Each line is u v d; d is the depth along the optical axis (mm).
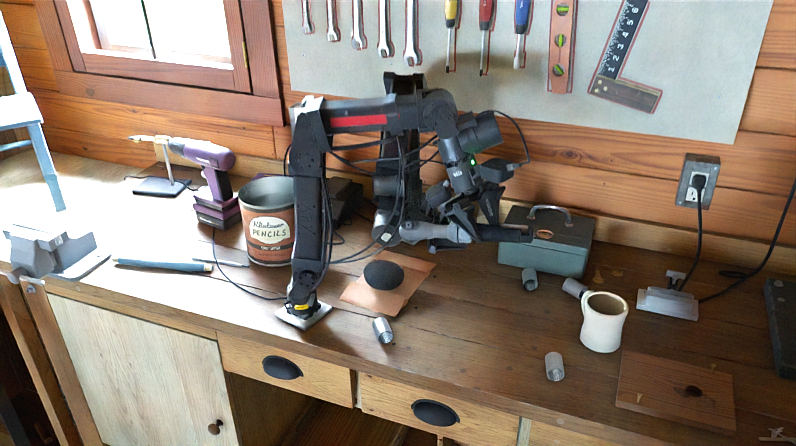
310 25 1568
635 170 1468
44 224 1429
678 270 1452
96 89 1974
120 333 1544
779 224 1314
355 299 1367
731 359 1196
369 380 1280
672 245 1500
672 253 1510
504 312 1328
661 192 1470
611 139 1454
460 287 1408
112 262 1516
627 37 1296
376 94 1591
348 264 1494
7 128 1649
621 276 1435
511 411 1131
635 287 1398
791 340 1189
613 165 1482
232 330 1323
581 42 1344
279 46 1669
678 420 1062
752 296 1363
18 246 1393
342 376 1306
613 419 1074
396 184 1234
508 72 1435
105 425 1806
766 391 1124
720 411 1065
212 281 1442
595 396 1120
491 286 1409
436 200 1273
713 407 1072
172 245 1579
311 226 1196
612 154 1471
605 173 1499
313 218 1188
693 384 1119
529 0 1326
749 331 1265
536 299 1366
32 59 2044
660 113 1353
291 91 1724
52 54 1973
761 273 1437
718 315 1309
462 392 1154
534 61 1401
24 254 1389
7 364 2307
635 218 1525
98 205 1768
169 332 1464
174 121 1940
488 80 1462
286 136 1805
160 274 1469
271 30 1635
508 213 1520
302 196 1164
